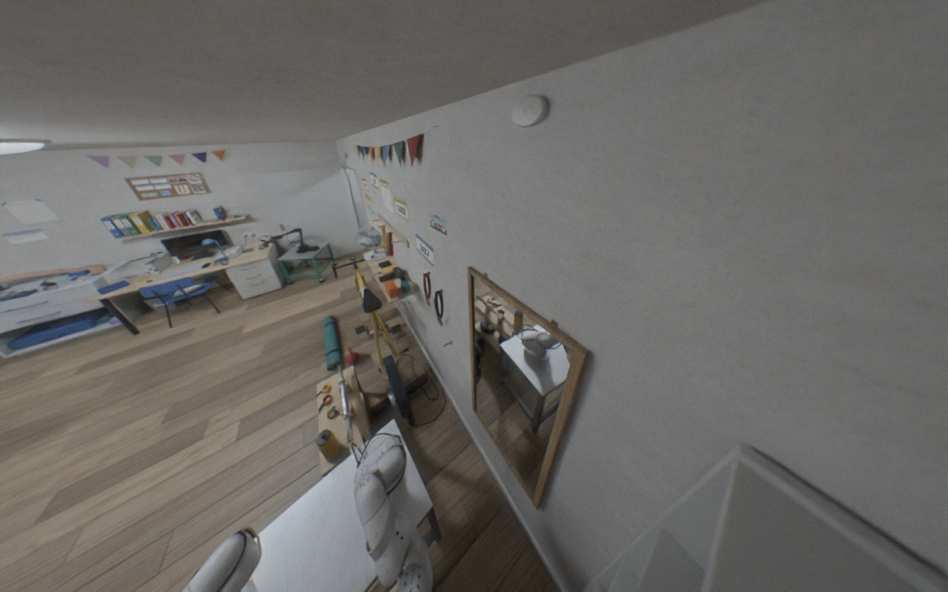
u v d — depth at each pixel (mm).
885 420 200
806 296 217
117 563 1002
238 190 2856
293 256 2880
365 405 1565
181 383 1779
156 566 990
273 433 1435
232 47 226
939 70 149
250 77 319
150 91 363
